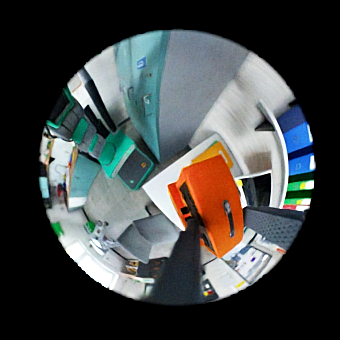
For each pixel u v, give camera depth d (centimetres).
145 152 125.7
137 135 128.4
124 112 100.5
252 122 24.5
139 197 112.4
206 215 5.5
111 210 95.0
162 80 11.0
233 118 39.3
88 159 51.9
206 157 55.9
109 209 94.1
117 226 88.5
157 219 69.4
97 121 20.4
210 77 11.1
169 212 47.4
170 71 7.1
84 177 52.4
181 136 76.8
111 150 36.3
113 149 38.6
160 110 27.6
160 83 12.4
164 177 50.9
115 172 43.2
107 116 23.5
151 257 76.4
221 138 64.0
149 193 47.8
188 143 124.6
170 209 47.9
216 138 62.8
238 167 62.3
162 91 17.0
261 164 33.6
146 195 114.9
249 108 18.0
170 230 68.1
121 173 90.4
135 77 9.6
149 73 6.6
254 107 12.8
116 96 45.6
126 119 122.9
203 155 55.7
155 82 11.2
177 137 72.4
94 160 71.9
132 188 90.0
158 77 8.9
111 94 31.5
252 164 45.2
